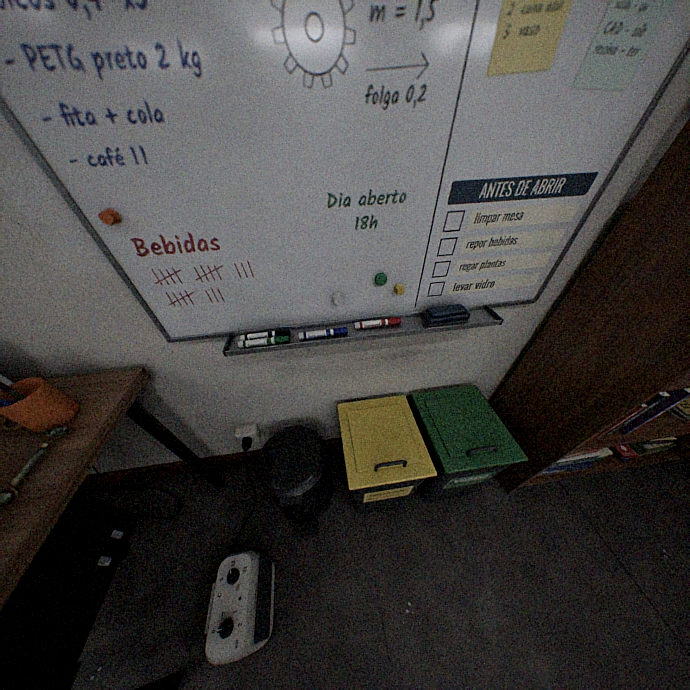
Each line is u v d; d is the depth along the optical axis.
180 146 0.370
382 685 0.680
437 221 0.501
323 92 0.352
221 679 0.697
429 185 0.453
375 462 0.723
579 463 0.966
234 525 0.977
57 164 0.365
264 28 0.307
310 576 0.855
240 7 0.294
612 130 0.434
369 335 0.588
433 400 0.884
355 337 0.586
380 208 0.469
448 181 0.453
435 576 0.844
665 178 0.469
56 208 0.414
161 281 0.506
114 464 1.017
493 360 0.888
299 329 0.633
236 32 0.306
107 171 0.378
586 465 0.961
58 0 0.274
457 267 0.581
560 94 0.391
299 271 0.533
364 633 0.753
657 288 0.498
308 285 0.559
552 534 0.920
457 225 0.512
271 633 0.751
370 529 0.952
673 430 0.786
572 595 0.798
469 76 0.362
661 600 0.783
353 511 0.999
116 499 1.065
